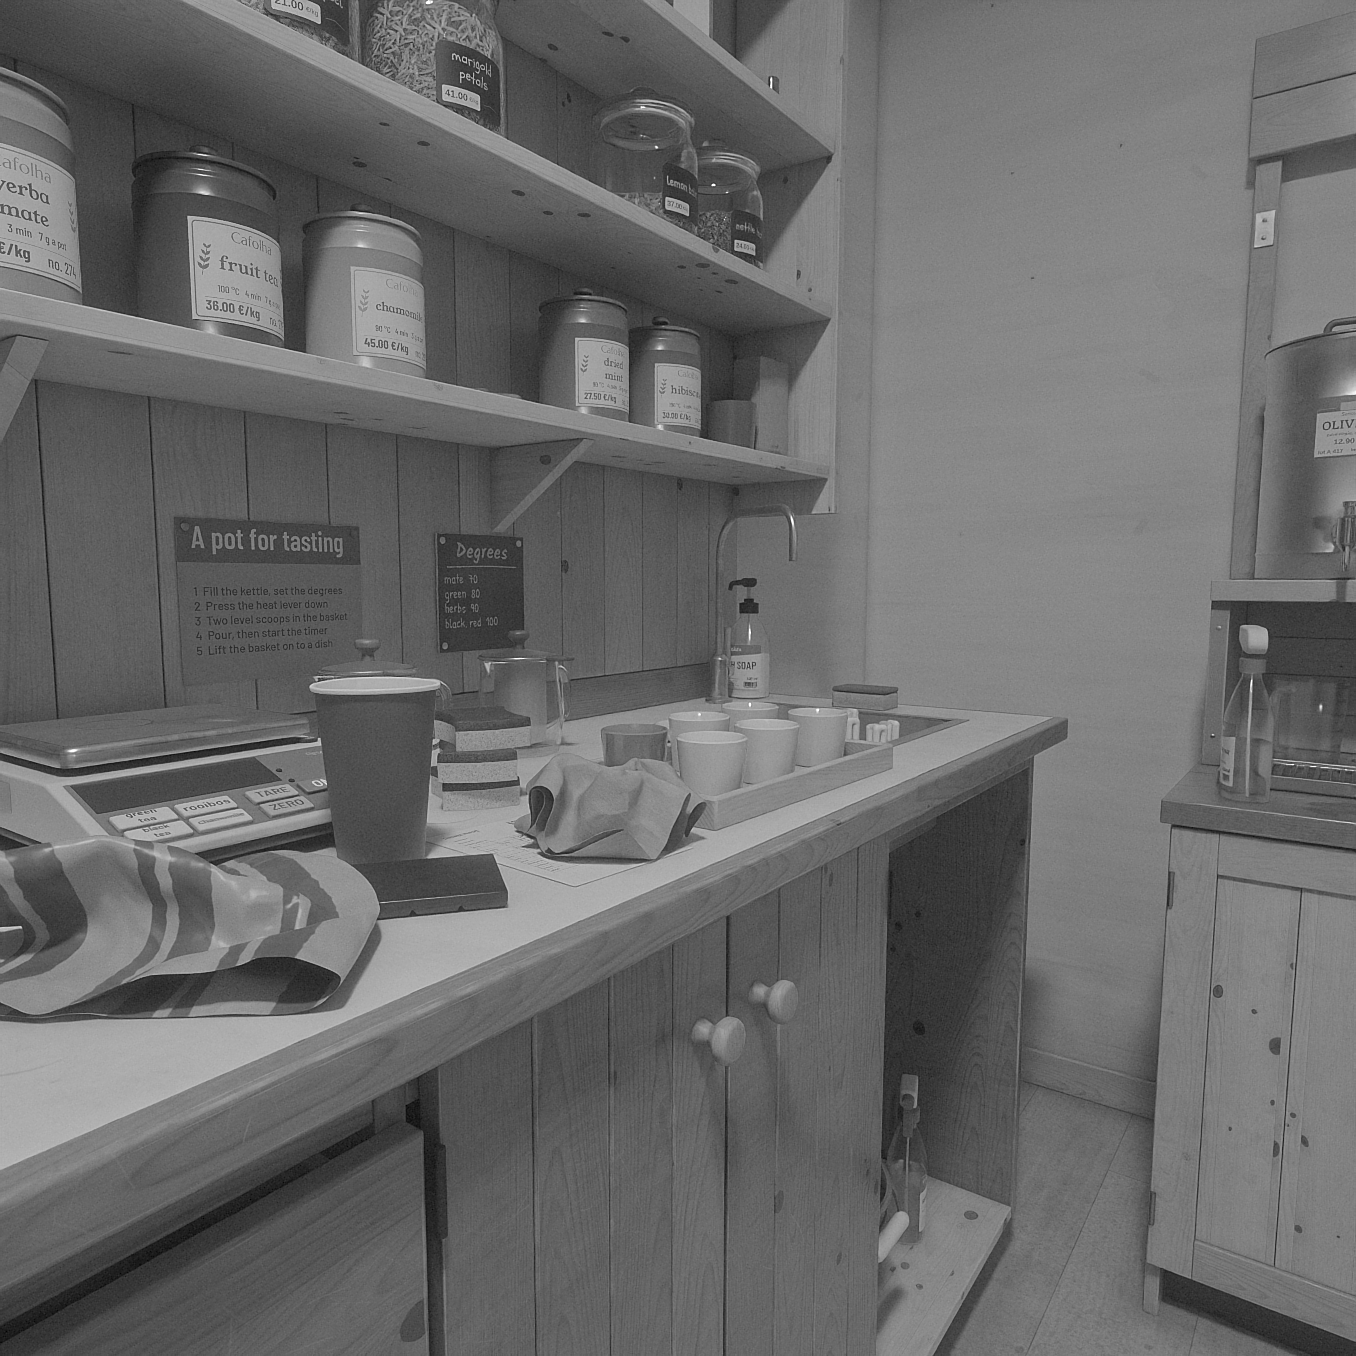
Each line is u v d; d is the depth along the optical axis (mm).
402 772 669
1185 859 1351
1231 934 1331
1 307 636
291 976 497
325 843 753
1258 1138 1332
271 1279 430
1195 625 1860
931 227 2096
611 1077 627
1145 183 1847
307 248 926
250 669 998
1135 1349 1384
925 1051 1597
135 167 801
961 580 2122
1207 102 1777
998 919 1506
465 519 1224
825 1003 881
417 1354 504
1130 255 1873
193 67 809
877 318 2185
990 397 2052
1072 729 2010
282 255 1000
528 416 1035
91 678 875
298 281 1016
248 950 464
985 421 2062
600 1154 622
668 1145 685
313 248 919
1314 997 1279
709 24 1313
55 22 744
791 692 1987
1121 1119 1974
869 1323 1018
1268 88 1662
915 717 1450
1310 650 1736
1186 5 1783
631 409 1339
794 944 824
